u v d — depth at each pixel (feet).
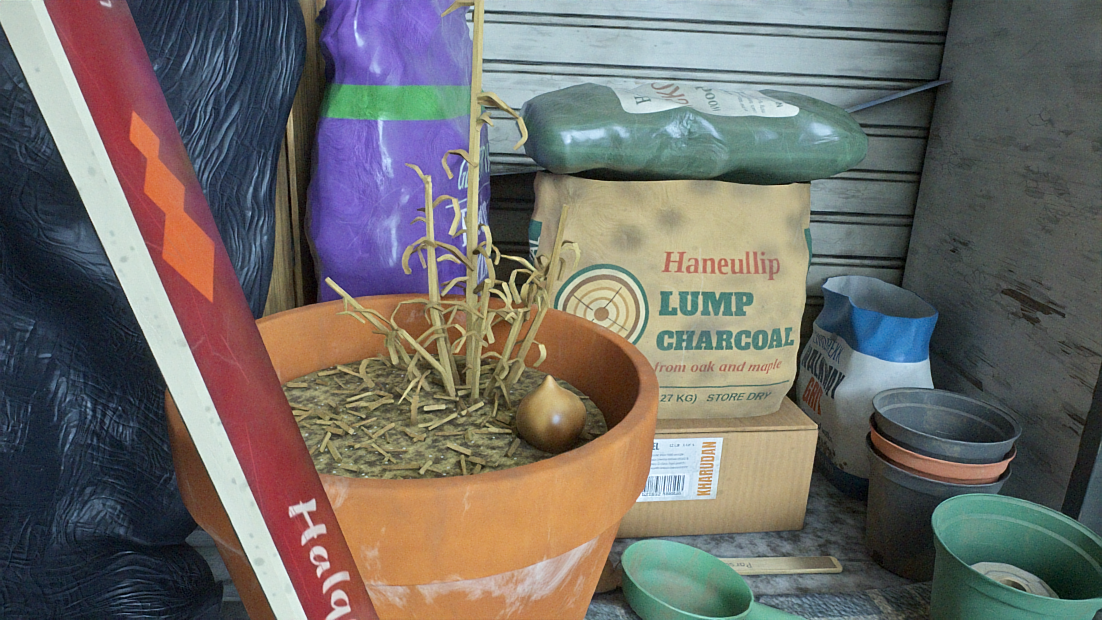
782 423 2.323
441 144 1.968
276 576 0.765
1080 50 2.068
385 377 1.670
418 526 1.058
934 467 2.048
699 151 2.046
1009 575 1.801
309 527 0.853
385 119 1.835
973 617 1.684
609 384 1.605
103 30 0.734
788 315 2.258
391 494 1.036
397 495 1.037
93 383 2.021
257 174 1.909
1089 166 2.018
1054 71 2.175
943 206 2.775
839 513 2.542
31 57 0.654
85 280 1.785
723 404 2.319
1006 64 2.412
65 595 1.880
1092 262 1.994
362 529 1.054
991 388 2.430
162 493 2.053
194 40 1.720
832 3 2.815
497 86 2.904
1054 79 2.174
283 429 0.863
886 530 2.208
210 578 2.043
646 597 1.840
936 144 2.843
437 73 2.013
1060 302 2.114
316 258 2.015
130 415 2.049
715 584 1.997
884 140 2.966
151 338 0.710
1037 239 2.226
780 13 2.826
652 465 2.278
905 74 2.892
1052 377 2.136
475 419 1.495
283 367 1.654
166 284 0.715
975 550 1.920
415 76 1.860
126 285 0.699
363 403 1.518
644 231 2.122
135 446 2.044
